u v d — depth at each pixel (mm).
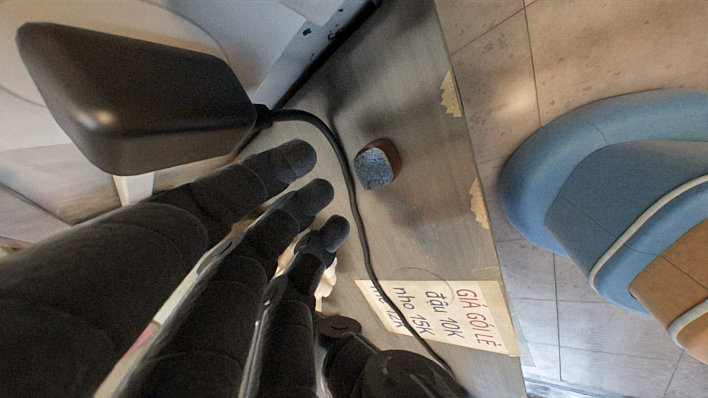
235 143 64
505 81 570
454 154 95
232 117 50
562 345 963
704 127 341
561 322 897
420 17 75
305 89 115
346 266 198
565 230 463
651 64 427
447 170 101
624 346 807
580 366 978
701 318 222
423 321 184
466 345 172
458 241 120
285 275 65
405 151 106
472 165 94
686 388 764
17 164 67
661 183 282
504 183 652
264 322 50
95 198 129
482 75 587
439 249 130
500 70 562
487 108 623
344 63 97
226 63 52
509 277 906
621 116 398
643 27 407
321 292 158
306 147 62
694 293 234
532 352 1089
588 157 441
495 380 181
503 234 813
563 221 475
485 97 611
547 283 831
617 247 324
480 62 574
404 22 78
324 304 285
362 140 115
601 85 483
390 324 219
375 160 98
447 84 82
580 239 411
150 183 117
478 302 138
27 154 65
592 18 436
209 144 54
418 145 101
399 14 77
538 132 573
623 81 461
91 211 147
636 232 298
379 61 89
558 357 1017
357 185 135
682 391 779
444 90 84
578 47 470
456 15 546
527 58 523
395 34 81
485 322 145
